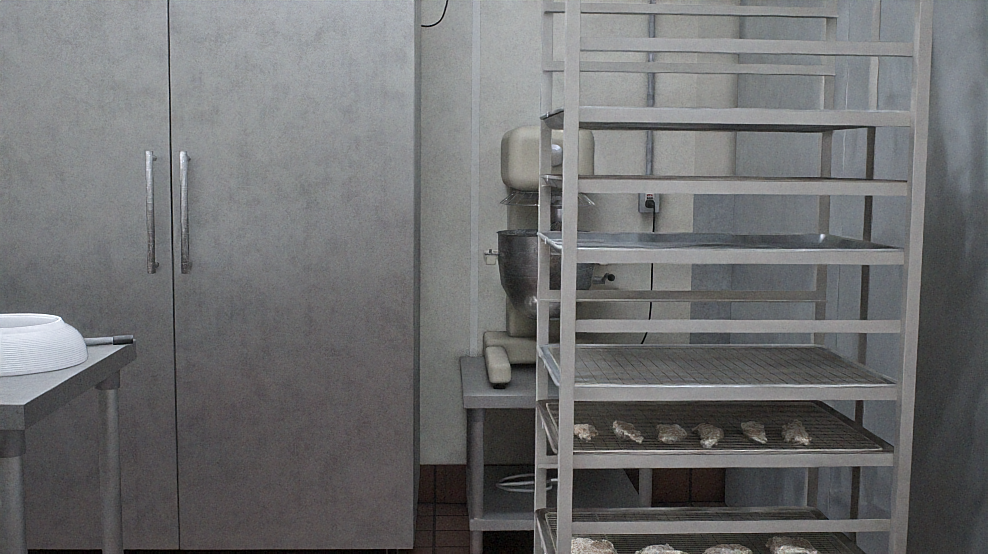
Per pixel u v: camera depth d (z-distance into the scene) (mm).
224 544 3151
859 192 1972
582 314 3983
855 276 2787
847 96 2846
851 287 2814
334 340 3104
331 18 3012
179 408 3104
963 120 2204
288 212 3062
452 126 3893
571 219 1932
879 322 1999
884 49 1948
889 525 2040
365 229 3076
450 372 3983
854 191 1972
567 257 1938
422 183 3909
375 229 3077
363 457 3143
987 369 2101
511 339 3696
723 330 1987
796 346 2461
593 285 3974
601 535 2306
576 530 2013
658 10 2381
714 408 2387
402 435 3141
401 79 3038
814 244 2392
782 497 3374
